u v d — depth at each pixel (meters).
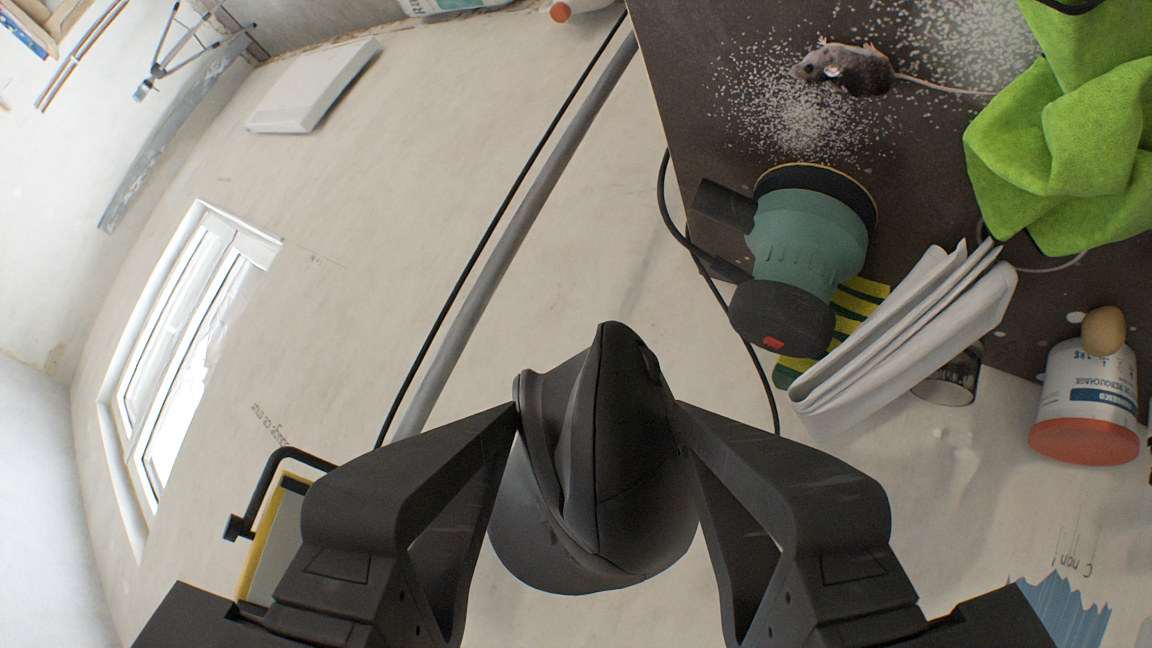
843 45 0.231
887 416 0.485
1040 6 0.118
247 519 0.343
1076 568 0.300
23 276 1.435
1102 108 0.123
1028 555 0.341
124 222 1.956
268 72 2.139
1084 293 0.259
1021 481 0.381
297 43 2.037
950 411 0.454
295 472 0.784
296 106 1.384
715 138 0.383
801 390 0.345
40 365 1.600
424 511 0.077
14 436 1.074
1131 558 0.259
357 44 1.419
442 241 0.886
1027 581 0.328
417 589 0.072
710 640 0.453
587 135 0.868
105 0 1.376
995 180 0.235
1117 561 0.270
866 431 0.489
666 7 0.279
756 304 0.339
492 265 0.479
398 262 0.911
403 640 0.064
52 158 1.445
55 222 1.560
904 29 0.202
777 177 0.371
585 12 1.090
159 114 1.950
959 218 0.299
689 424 0.122
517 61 1.087
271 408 0.886
